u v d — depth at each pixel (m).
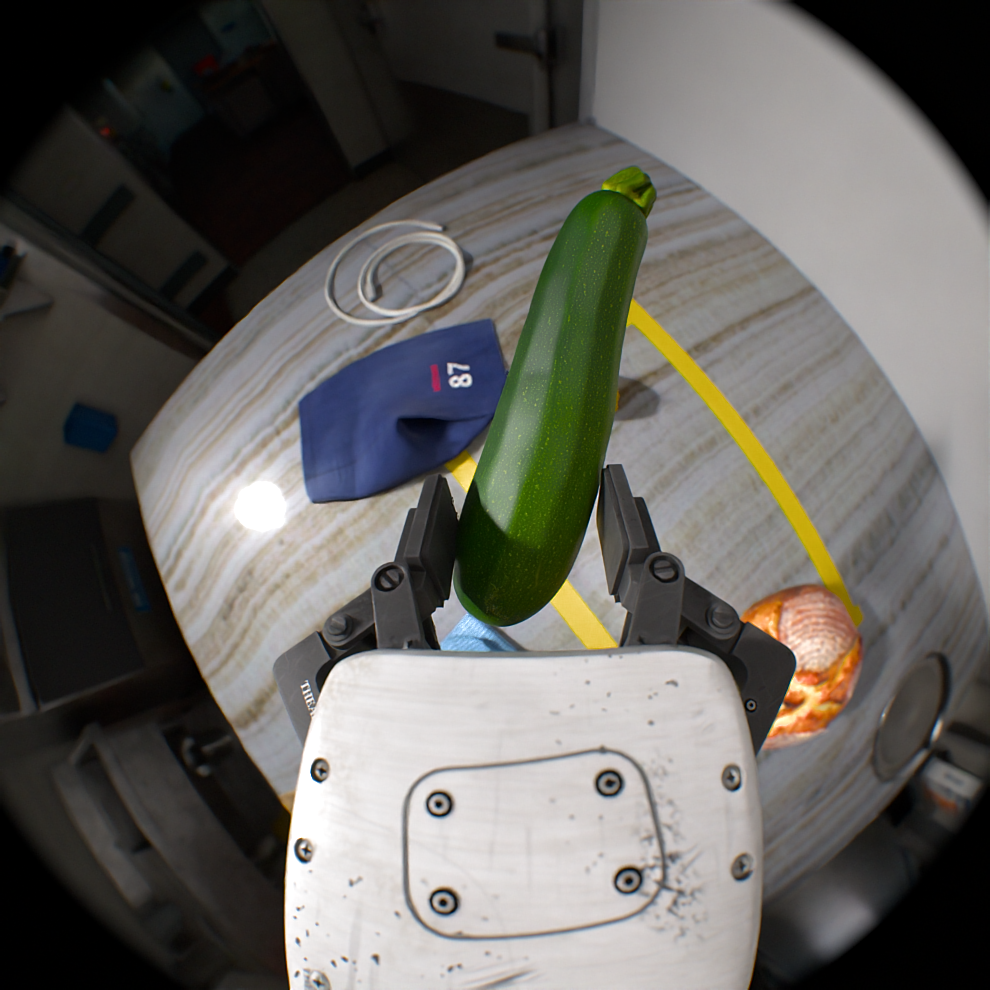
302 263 1.666
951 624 0.278
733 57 0.192
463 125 0.946
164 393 0.931
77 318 0.498
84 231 0.763
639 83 0.345
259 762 0.411
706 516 0.384
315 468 0.448
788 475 0.374
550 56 0.499
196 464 0.496
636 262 0.106
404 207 0.515
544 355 0.113
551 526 0.117
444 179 0.517
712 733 0.050
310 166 1.882
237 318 1.679
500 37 0.479
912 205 0.156
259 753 0.413
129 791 0.520
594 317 0.106
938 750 0.399
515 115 0.750
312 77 0.935
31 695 0.396
